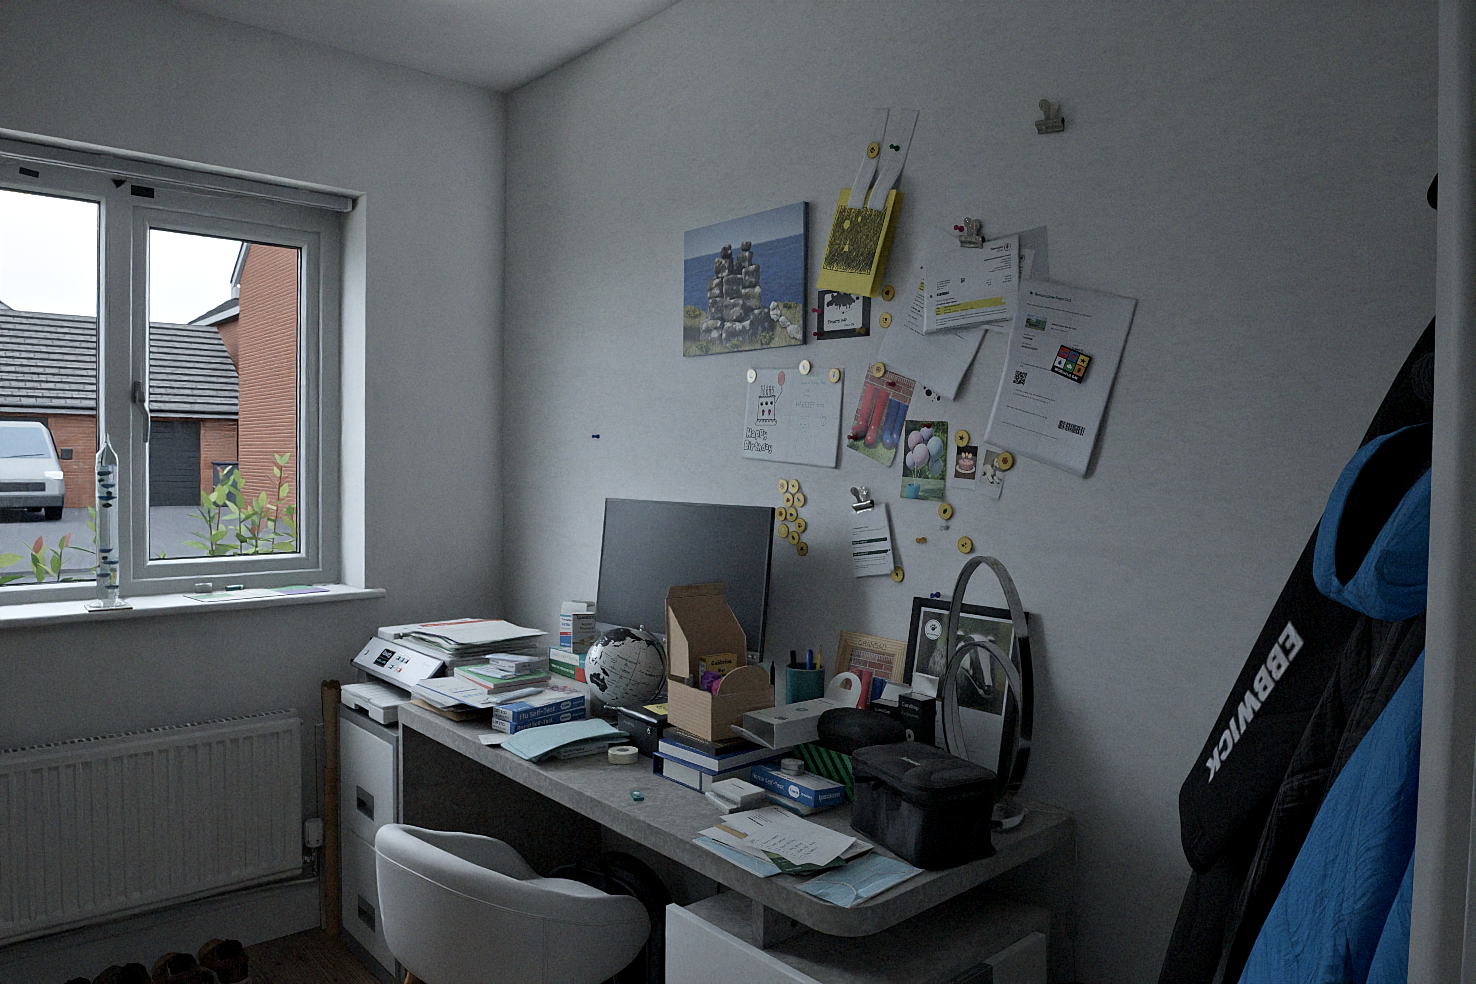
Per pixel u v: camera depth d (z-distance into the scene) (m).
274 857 2.633
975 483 1.822
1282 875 0.807
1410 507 0.539
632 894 2.167
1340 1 1.358
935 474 1.892
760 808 1.620
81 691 2.388
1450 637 0.174
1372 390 1.339
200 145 2.528
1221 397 1.493
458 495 3.044
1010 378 1.764
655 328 2.543
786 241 2.160
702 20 2.393
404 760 2.303
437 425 2.991
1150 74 1.567
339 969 2.543
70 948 2.369
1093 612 1.653
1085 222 1.656
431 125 2.946
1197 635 1.523
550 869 2.576
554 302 2.906
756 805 1.633
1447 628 0.175
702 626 1.945
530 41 2.704
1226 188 1.482
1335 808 0.676
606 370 2.709
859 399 2.033
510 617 3.118
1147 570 1.582
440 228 2.976
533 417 3.000
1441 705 0.176
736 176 2.307
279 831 2.637
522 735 1.986
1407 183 1.303
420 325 2.945
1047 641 1.718
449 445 3.019
